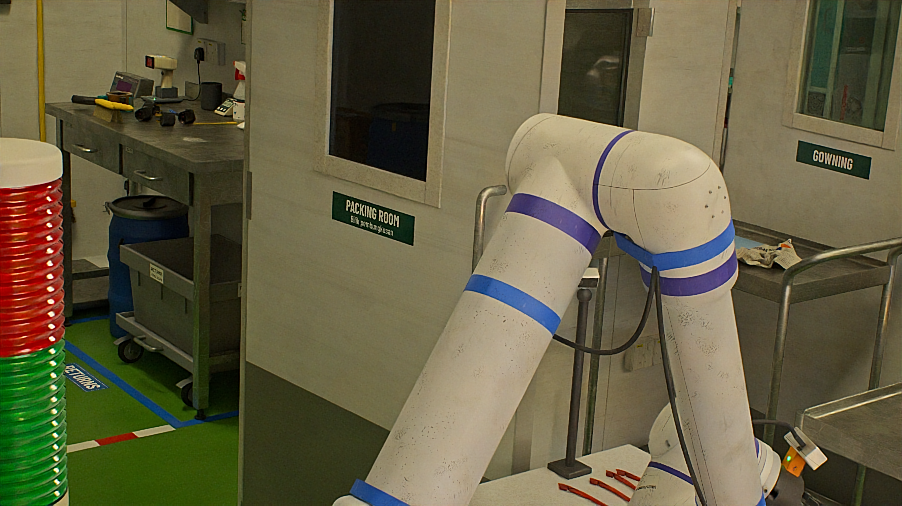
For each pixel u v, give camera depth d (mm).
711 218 1507
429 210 2634
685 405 1676
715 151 4048
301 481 3078
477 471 1533
